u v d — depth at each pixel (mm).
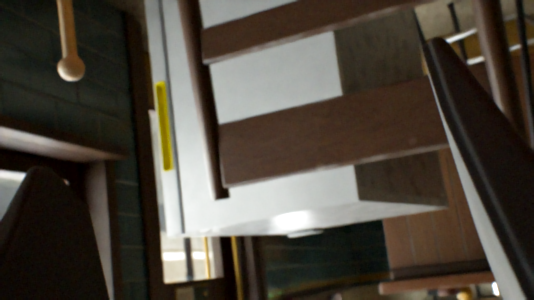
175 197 1362
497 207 61
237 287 2905
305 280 3656
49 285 90
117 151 1911
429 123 738
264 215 1233
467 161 66
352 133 773
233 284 2981
